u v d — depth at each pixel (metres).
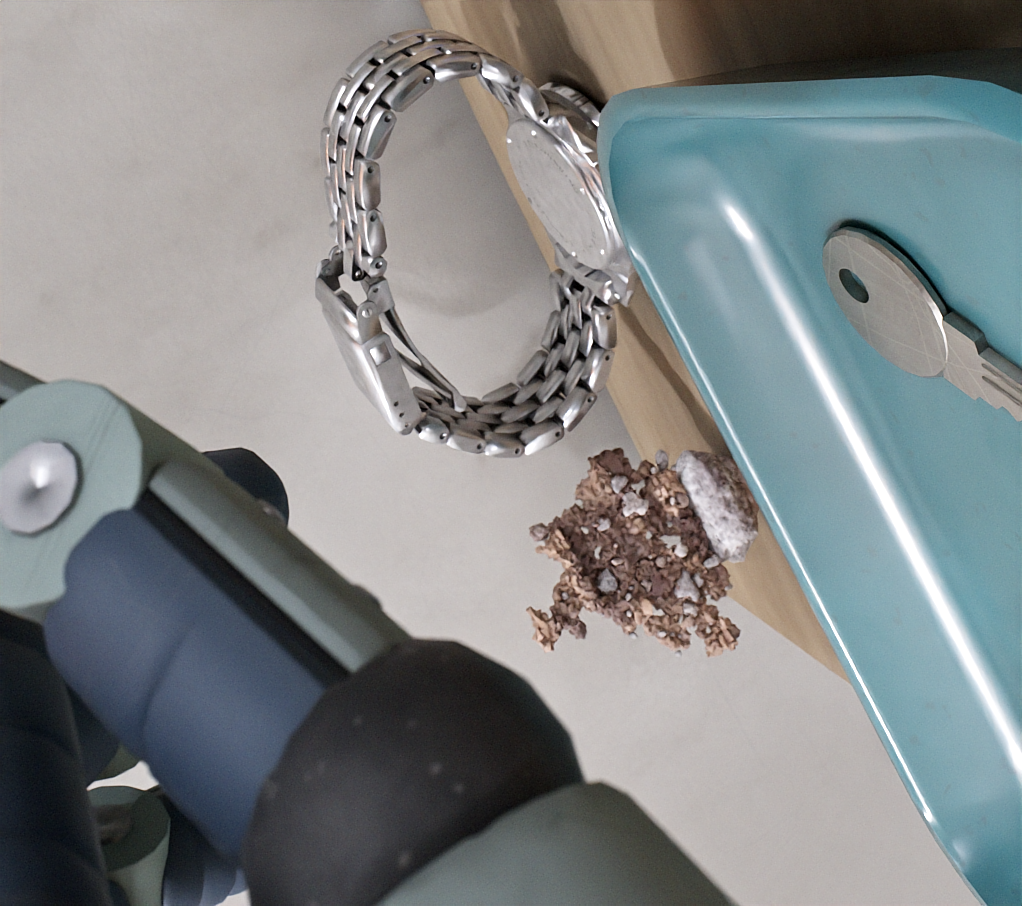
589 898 0.063
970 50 0.161
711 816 0.403
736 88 0.173
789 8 0.201
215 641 0.077
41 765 0.083
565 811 0.068
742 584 0.345
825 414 0.230
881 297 0.202
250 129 0.348
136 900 0.123
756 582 0.335
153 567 0.081
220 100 0.345
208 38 0.343
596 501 0.300
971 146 0.170
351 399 0.359
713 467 0.302
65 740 0.088
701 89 0.182
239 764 0.073
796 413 0.230
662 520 0.301
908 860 0.429
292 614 0.077
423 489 0.367
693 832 0.400
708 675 0.401
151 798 0.131
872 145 0.189
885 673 0.234
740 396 0.229
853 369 0.224
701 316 0.228
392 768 0.069
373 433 0.362
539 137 0.279
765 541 0.316
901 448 0.224
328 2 0.355
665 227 0.226
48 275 0.331
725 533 0.298
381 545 0.363
